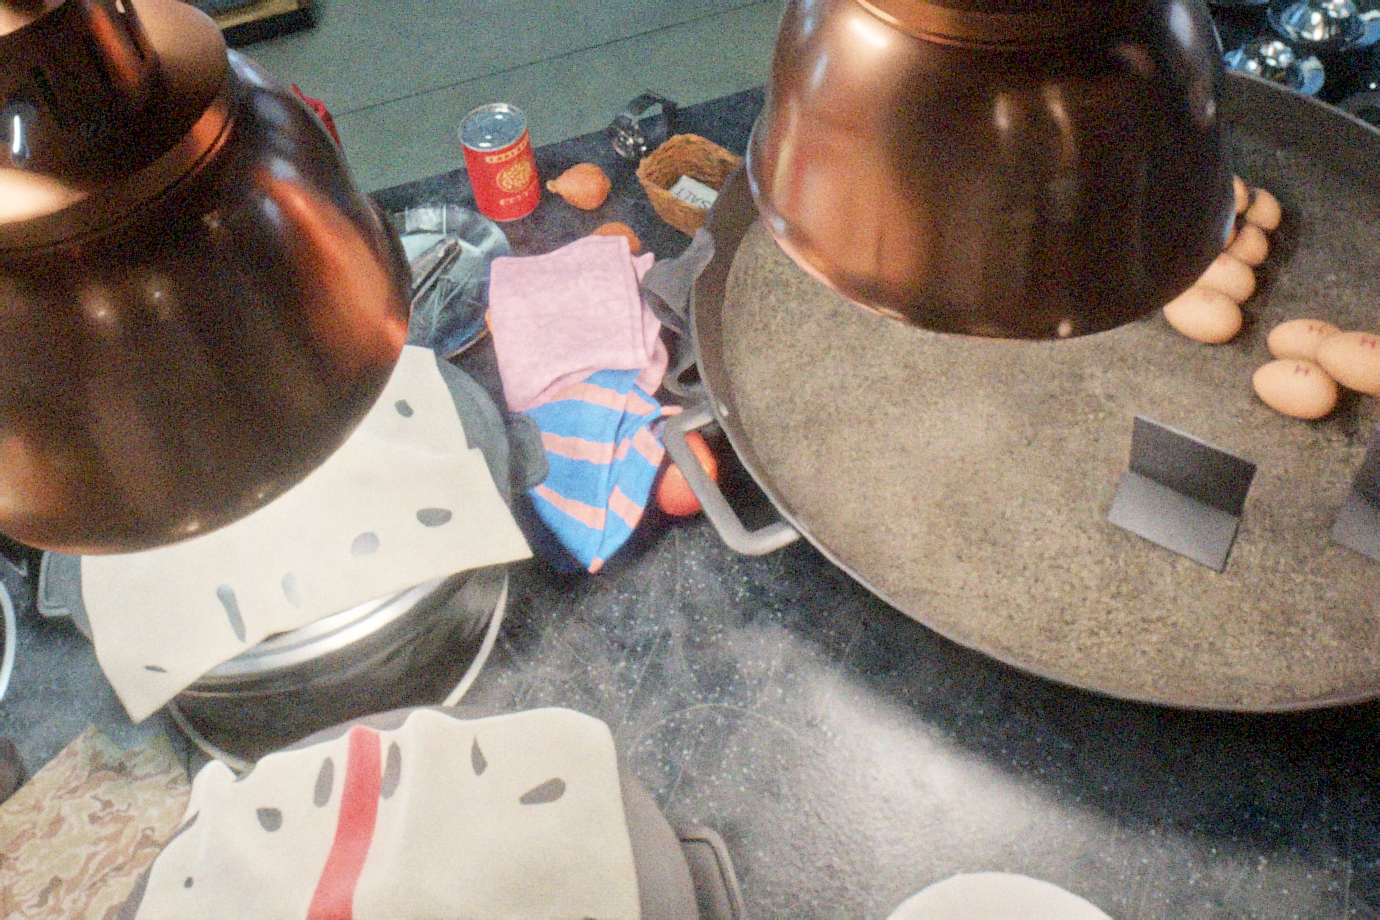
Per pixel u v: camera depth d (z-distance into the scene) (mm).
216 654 855
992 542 910
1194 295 1002
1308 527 874
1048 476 944
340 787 757
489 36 3148
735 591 972
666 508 1002
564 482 1030
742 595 968
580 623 974
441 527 901
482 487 921
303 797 759
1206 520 890
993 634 858
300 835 735
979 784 830
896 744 860
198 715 950
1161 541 884
